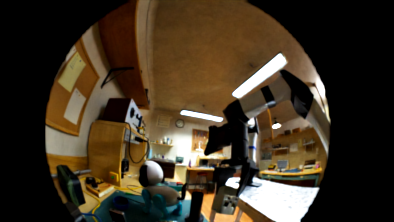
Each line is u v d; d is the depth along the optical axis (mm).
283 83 127
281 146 1414
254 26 295
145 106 1061
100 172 326
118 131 403
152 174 258
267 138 3526
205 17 412
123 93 757
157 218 199
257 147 3725
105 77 391
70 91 120
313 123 58
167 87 1894
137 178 576
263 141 3768
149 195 234
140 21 317
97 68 267
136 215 182
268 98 181
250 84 1079
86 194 130
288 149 1231
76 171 174
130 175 568
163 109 2957
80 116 246
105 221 83
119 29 140
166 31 643
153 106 2705
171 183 531
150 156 2450
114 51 276
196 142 3011
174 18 445
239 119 258
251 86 1089
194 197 197
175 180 711
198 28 597
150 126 2783
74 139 211
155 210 246
